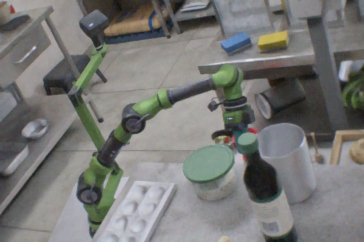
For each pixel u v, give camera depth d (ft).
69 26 13.951
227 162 3.666
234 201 3.676
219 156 3.755
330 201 3.344
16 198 10.176
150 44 13.843
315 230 3.201
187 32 13.577
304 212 3.352
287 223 3.045
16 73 9.154
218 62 5.714
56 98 11.450
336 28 5.357
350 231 3.095
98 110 11.259
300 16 4.429
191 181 3.674
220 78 4.635
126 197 4.075
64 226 6.199
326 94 5.071
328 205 3.323
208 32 13.092
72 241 5.920
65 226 6.192
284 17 6.003
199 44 12.723
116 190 6.035
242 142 2.791
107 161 5.140
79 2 14.176
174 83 11.580
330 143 5.222
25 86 12.445
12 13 11.507
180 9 13.759
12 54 9.092
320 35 4.691
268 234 3.094
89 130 5.836
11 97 12.007
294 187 3.356
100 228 3.982
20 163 9.657
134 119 4.819
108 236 3.809
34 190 10.168
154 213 3.801
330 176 3.523
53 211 9.367
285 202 2.995
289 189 3.368
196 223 3.640
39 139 10.183
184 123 10.109
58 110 10.920
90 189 5.232
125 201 4.048
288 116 6.271
